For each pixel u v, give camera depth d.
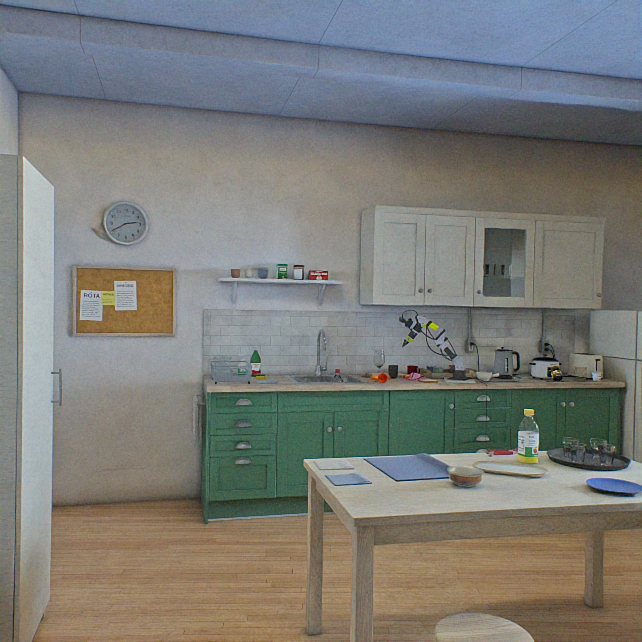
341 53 3.492
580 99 3.910
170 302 4.602
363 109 4.565
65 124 4.421
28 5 3.105
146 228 4.518
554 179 5.298
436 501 2.239
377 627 2.854
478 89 3.751
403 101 4.378
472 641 1.891
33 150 4.380
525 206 5.246
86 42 3.197
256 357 4.672
